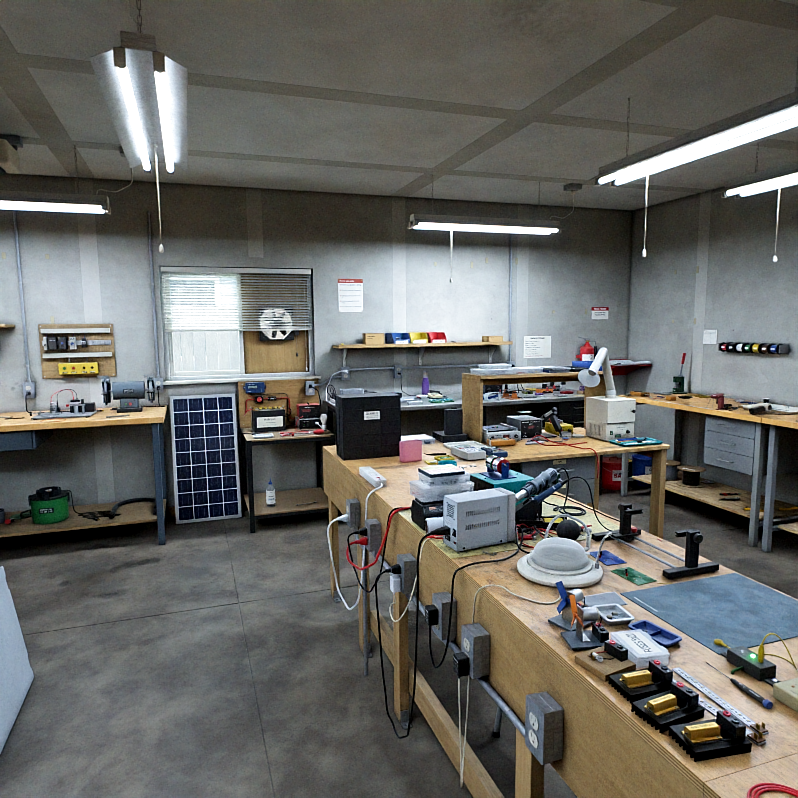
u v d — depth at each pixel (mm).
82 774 2108
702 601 1463
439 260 5432
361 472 2722
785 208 4496
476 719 2379
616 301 6077
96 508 4604
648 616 1396
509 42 2395
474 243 5520
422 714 2413
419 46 2421
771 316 4648
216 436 4907
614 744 1085
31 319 4476
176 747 2239
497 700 1471
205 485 4855
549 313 5851
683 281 5451
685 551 1620
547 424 3748
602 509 5041
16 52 2434
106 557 4102
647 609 1425
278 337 7920
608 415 3420
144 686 2622
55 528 4153
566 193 5192
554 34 2333
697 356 5343
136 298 4683
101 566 3948
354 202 5131
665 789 968
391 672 2707
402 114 3201
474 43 2400
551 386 5692
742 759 937
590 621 1357
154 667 2768
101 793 2021
